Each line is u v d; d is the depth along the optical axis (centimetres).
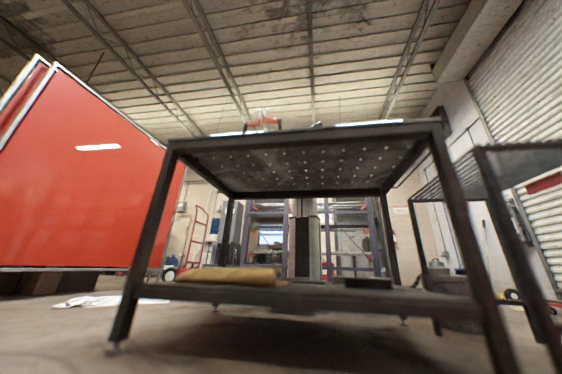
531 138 213.9
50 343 71.0
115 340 65.8
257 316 120.5
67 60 354.4
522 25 219.8
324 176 127.3
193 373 54.7
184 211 522.4
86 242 178.1
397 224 427.5
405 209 436.2
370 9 268.1
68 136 167.4
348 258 841.7
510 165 82.1
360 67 348.6
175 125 510.6
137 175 230.6
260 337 84.6
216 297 66.9
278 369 58.5
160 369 56.2
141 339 77.7
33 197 145.8
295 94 407.3
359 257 836.3
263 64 345.4
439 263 346.9
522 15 218.4
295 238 180.5
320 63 344.2
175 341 76.9
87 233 179.1
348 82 374.1
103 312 117.1
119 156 210.3
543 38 198.9
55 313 111.2
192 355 65.5
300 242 177.2
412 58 294.9
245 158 109.4
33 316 103.9
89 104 183.7
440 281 111.9
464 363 66.7
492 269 272.1
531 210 214.9
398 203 443.8
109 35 309.5
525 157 76.1
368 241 843.9
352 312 59.2
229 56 334.2
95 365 57.1
